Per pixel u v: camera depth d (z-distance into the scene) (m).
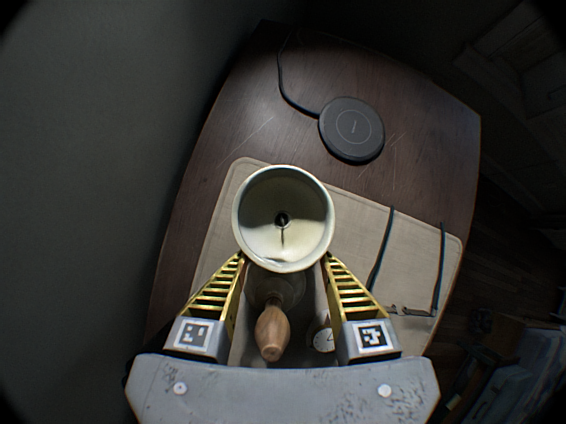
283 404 0.063
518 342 0.801
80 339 0.149
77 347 0.143
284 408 0.062
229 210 0.275
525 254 1.187
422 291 0.279
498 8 0.247
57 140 0.094
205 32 0.204
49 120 0.082
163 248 0.276
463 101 0.736
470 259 1.167
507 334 0.930
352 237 0.278
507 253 1.179
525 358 0.689
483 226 1.174
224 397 0.065
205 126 0.281
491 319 1.104
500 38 0.330
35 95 0.064
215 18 0.204
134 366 0.073
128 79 0.137
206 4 0.172
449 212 0.287
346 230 0.278
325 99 0.285
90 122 0.119
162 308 0.274
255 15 0.300
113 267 0.202
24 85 0.053
